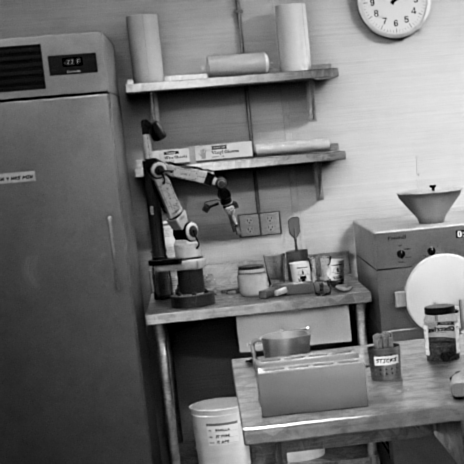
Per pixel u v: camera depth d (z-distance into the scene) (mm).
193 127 5664
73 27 5535
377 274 5164
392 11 5691
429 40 5762
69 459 5033
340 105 5744
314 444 3471
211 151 5538
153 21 5445
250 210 5749
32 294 4927
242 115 5688
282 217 5774
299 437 3027
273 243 5784
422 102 5795
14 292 4917
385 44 5736
